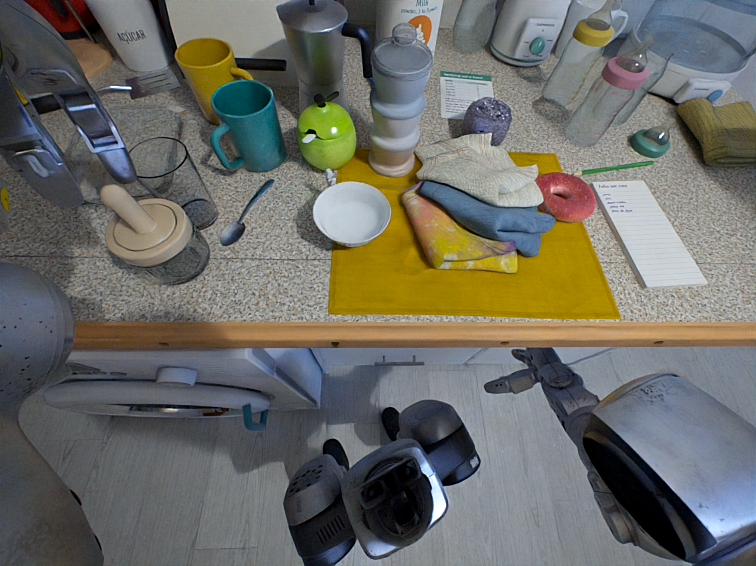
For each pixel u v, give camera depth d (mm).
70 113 257
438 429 514
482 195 414
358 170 500
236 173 486
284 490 1053
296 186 480
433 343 403
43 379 137
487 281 419
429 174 453
